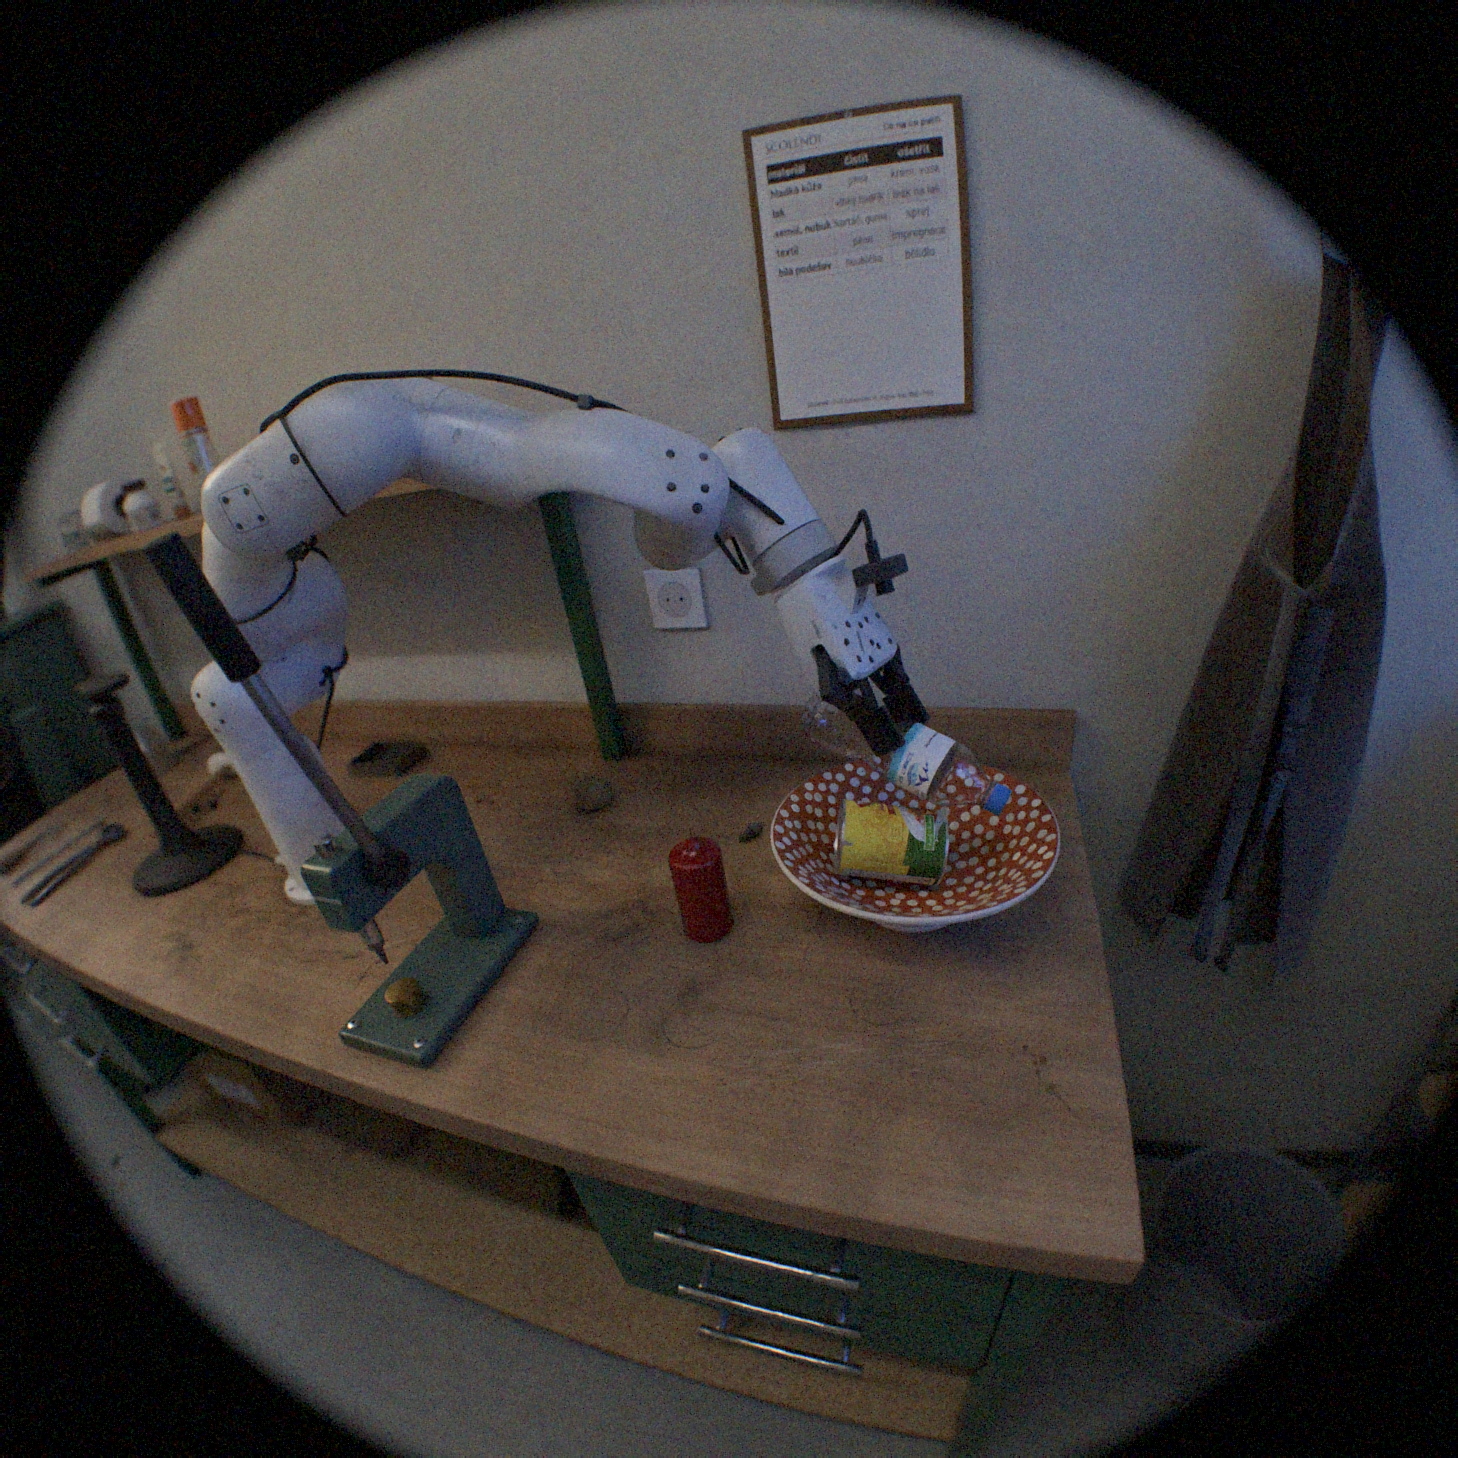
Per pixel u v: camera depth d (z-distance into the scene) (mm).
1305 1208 843
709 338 765
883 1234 440
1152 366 652
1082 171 580
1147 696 825
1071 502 744
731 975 643
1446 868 800
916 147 607
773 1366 895
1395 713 735
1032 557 786
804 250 686
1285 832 686
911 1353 618
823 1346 912
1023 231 625
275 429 465
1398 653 703
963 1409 732
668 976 651
